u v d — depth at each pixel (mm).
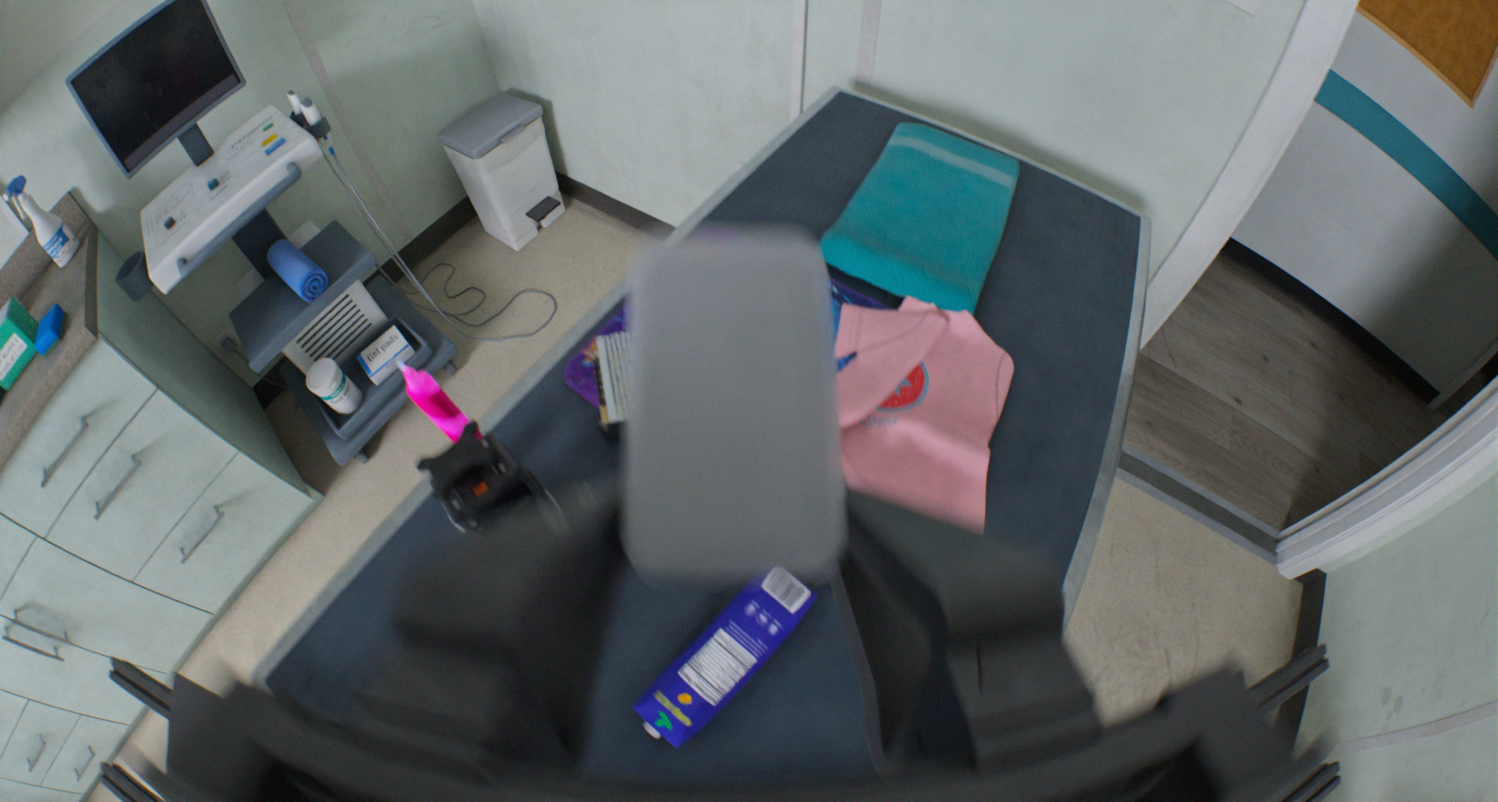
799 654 380
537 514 97
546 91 1650
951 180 692
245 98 1068
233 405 1114
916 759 62
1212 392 1313
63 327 538
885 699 81
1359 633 537
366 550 443
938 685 60
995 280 608
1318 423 1157
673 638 394
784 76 1086
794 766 322
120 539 671
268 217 1080
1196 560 1009
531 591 68
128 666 291
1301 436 1147
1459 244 719
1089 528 419
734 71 1157
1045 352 540
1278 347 1376
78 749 457
